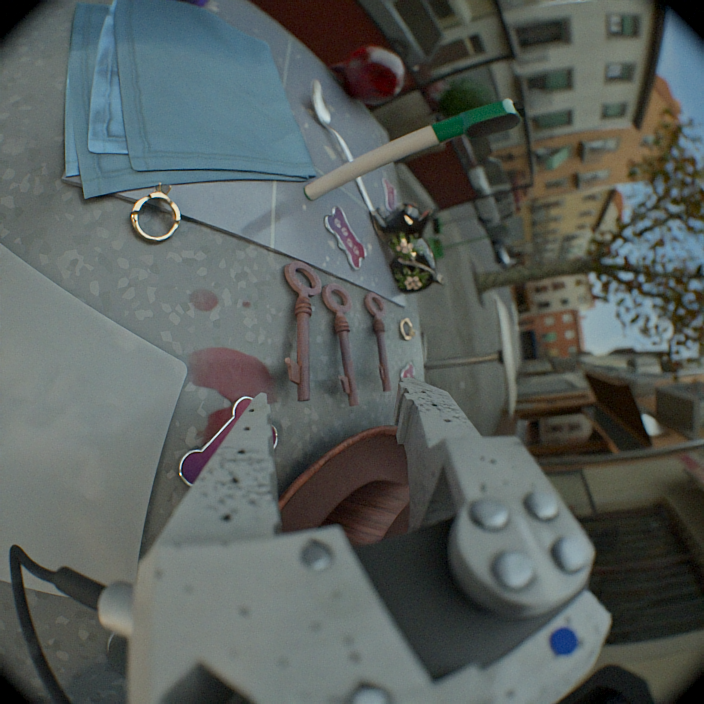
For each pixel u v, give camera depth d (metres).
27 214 0.050
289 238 0.162
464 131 0.118
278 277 0.155
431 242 3.195
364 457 0.196
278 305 0.153
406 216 0.242
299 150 0.164
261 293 0.144
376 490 0.181
